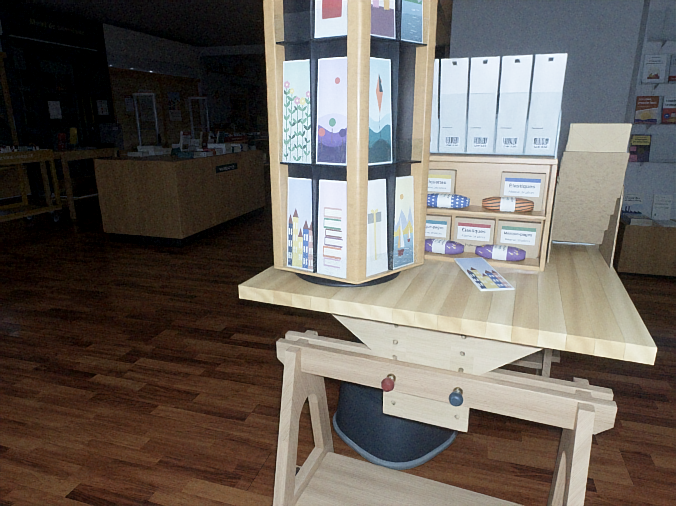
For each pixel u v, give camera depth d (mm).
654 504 1469
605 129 1015
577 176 1074
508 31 3811
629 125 995
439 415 1077
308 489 1258
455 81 1057
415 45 891
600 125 1014
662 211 3648
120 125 8320
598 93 3746
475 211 1104
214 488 1534
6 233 4938
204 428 1830
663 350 2442
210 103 12394
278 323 2767
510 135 1068
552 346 778
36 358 2365
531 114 1032
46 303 3069
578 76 3754
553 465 1634
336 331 2662
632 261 3549
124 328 2702
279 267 1001
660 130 3552
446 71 1055
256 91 14799
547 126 1031
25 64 7493
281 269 1000
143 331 2664
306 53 877
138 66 10030
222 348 2467
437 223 1206
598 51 3670
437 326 845
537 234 1123
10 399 2020
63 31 7298
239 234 4888
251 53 11146
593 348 754
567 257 1185
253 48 11099
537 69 988
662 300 3111
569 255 1202
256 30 9273
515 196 1119
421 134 950
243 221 5504
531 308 868
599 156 1039
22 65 7445
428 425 1631
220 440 1762
